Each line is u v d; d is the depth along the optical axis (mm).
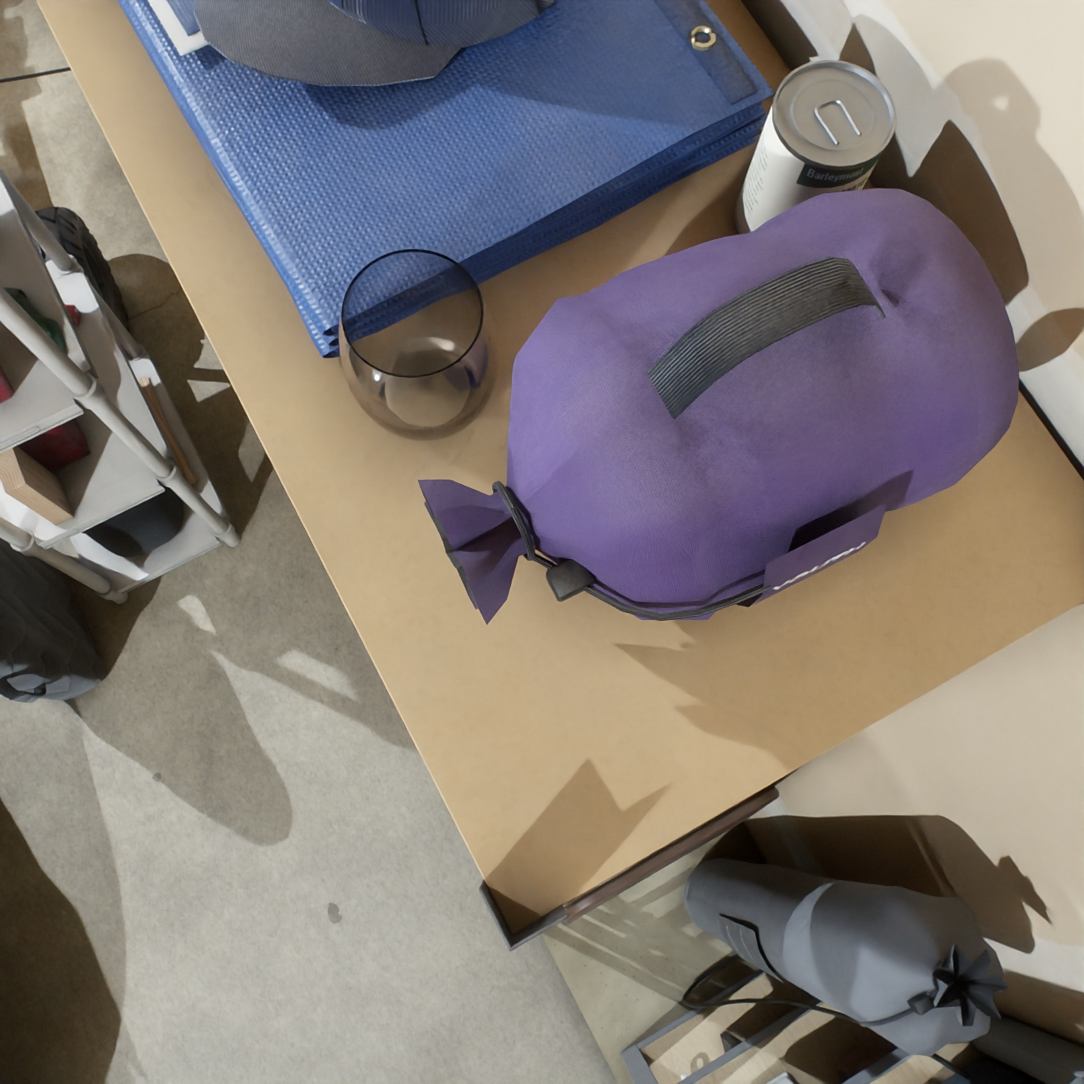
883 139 566
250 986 2234
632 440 462
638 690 587
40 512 1887
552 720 582
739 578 508
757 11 709
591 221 656
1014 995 1153
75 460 1982
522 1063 2202
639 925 1996
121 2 671
